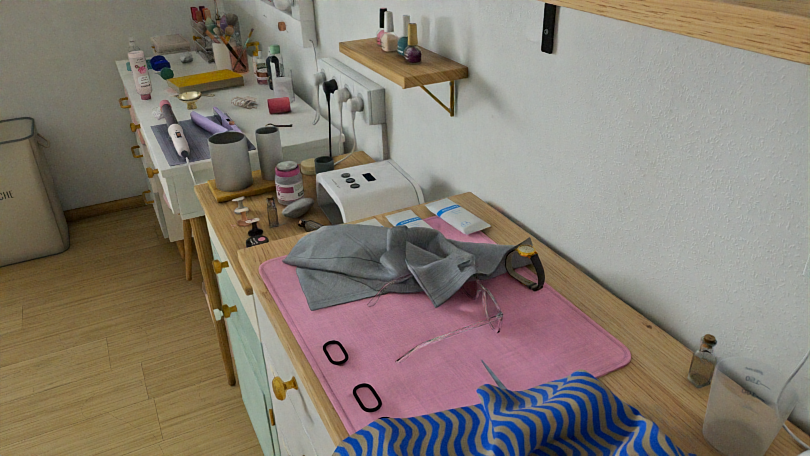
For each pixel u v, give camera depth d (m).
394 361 0.778
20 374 2.059
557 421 0.628
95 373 2.055
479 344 0.802
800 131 0.619
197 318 2.298
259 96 2.072
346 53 1.295
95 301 2.407
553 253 0.994
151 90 2.064
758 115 0.655
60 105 2.758
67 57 2.693
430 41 1.237
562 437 0.641
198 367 2.068
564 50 0.897
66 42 2.668
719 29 0.447
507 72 1.033
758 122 0.657
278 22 1.922
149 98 2.072
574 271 0.948
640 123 0.802
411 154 1.442
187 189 1.621
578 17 0.856
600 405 0.645
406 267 0.917
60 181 2.890
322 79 1.699
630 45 0.786
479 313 0.858
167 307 2.362
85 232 2.881
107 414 1.896
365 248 0.973
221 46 2.313
